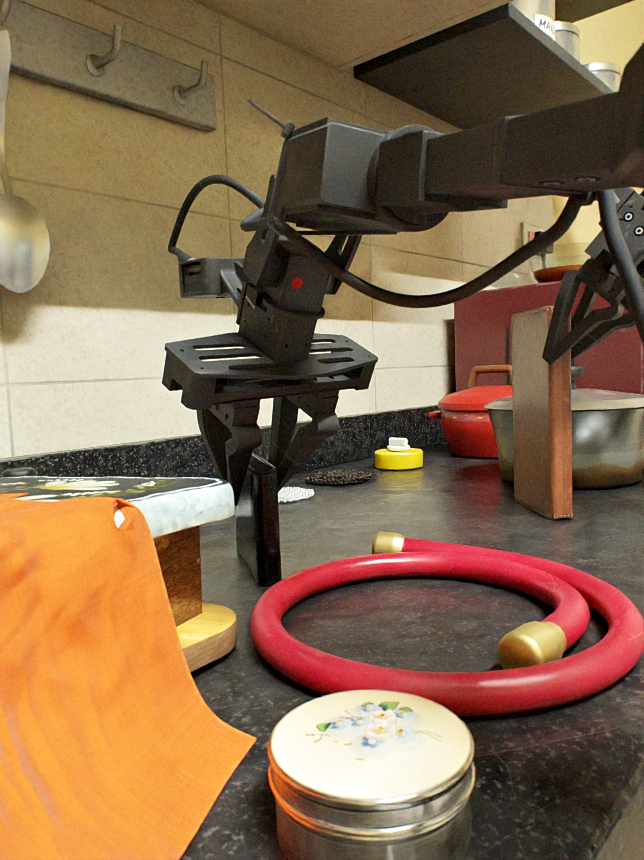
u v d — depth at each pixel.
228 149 0.863
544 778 0.231
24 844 0.164
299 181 0.316
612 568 0.459
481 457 1.008
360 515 0.657
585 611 0.341
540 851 0.197
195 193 0.488
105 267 0.736
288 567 0.493
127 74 0.732
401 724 0.208
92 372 0.727
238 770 0.243
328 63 0.995
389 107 1.123
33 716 0.199
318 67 0.988
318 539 0.571
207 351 0.417
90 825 0.185
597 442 0.723
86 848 0.175
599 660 0.286
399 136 0.299
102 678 0.230
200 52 0.825
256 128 0.899
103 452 0.717
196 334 0.832
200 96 0.807
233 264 0.470
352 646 0.348
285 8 0.839
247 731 0.270
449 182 0.255
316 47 0.944
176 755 0.237
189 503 0.314
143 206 0.770
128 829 0.193
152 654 0.252
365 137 0.299
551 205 1.633
